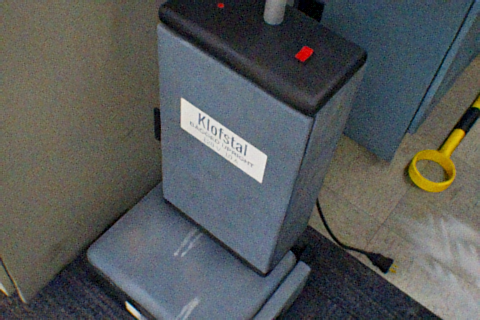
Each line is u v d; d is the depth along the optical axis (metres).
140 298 1.070
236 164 0.883
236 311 1.065
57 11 0.787
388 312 1.246
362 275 1.291
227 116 0.817
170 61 0.822
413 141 1.535
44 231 1.081
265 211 0.918
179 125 0.921
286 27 0.761
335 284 1.272
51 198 1.036
